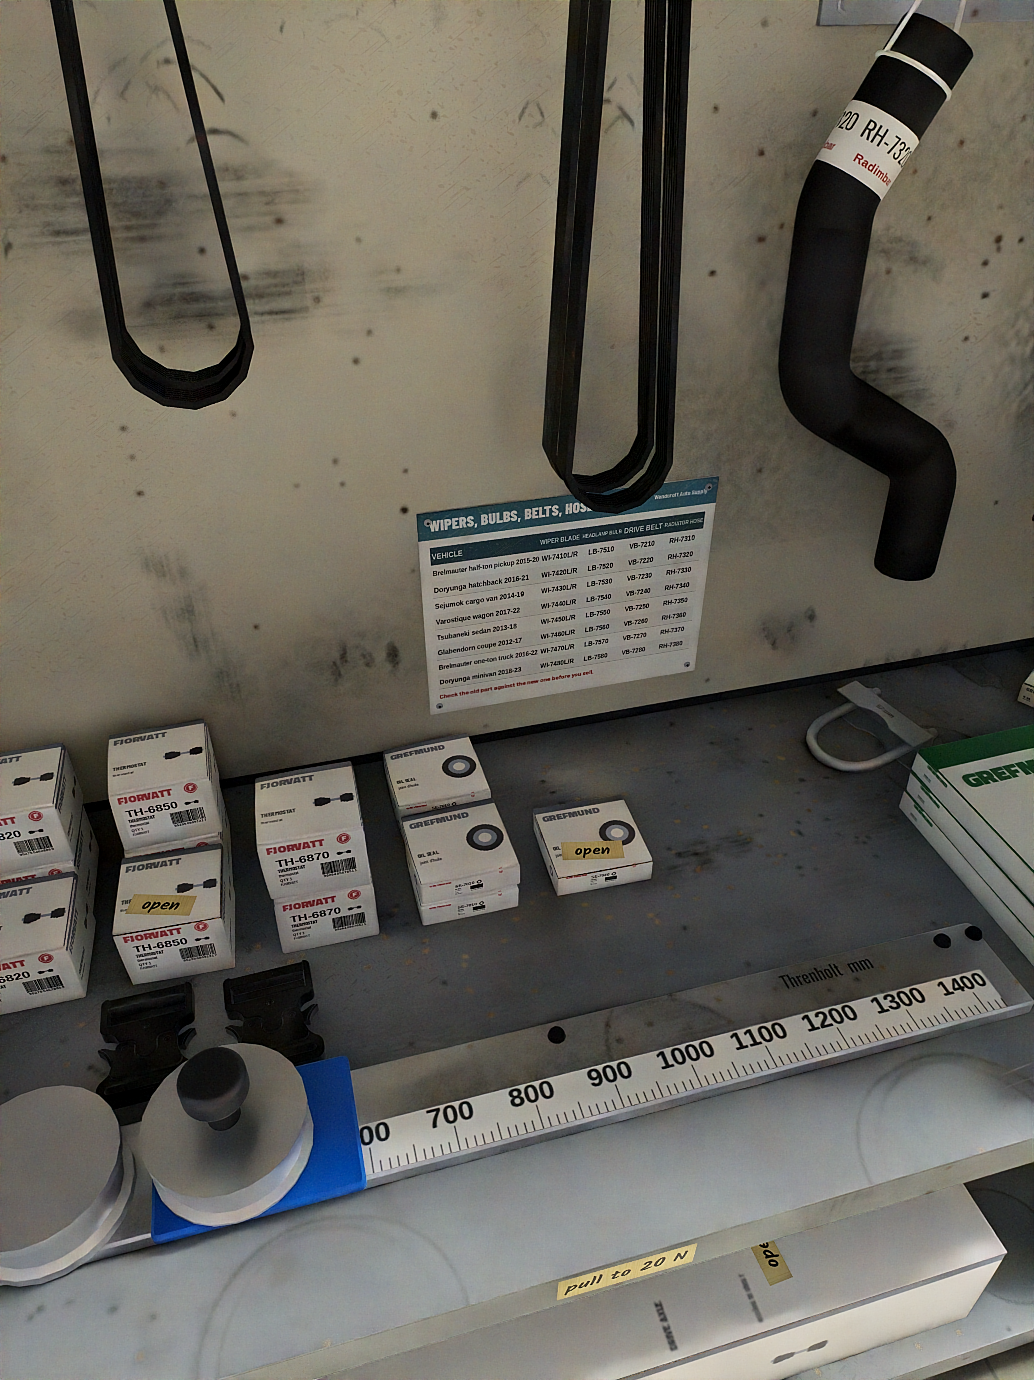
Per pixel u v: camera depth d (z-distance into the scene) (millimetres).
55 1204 501
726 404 728
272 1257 526
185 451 644
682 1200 549
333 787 665
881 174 575
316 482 680
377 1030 638
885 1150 571
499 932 702
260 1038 622
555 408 648
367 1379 696
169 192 557
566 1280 520
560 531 753
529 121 584
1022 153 676
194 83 531
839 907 718
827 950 687
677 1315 727
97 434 623
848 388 656
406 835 721
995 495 848
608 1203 548
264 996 654
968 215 692
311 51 536
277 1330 498
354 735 816
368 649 771
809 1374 799
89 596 685
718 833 780
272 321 612
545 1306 533
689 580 812
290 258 593
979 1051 622
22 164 532
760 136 624
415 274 618
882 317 720
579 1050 612
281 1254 528
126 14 507
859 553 845
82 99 489
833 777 833
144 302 587
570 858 730
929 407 777
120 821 679
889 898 725
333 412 655
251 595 717
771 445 759
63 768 693
